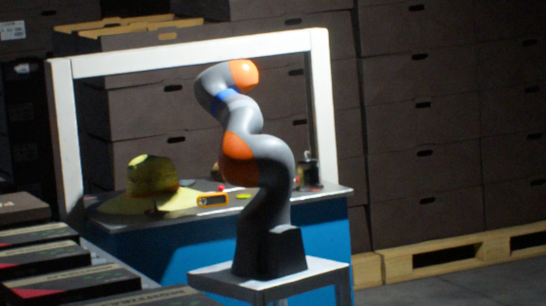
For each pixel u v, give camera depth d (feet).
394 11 24.179
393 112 24.391
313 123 19.308
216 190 19.088
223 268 17.305
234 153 16.715
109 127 22.685
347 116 24.106
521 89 25.259
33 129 29.325
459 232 25.133
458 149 24.948
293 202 18.224
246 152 16.692
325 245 18.528
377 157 24.391
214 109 17.541
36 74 29.212
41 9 29.097
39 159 29.440
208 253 17.962
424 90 24.559
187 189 18.725
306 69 19.213
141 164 18.431
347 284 17.064
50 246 15.007
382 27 24.133
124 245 17.556
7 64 28.971
